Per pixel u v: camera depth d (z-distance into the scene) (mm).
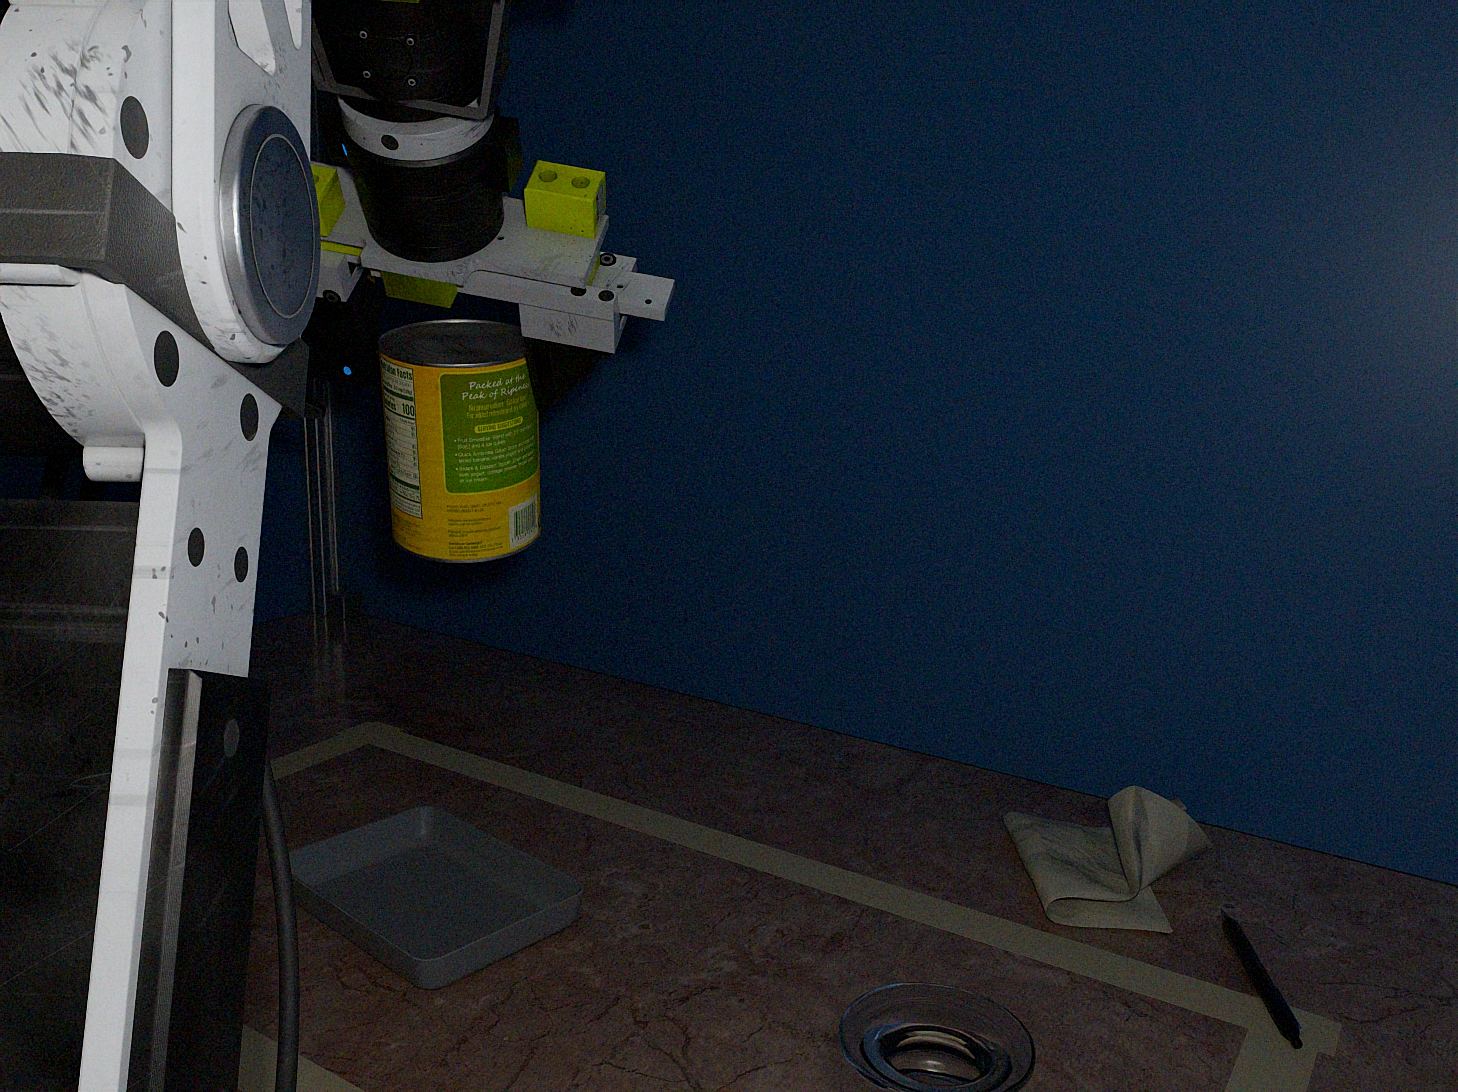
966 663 988
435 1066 607
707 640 1127
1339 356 804
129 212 179
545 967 696
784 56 984
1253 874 828
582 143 1108
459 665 1219
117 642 198
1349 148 780
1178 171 838
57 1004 189
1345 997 687
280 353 242
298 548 1370
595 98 1092
